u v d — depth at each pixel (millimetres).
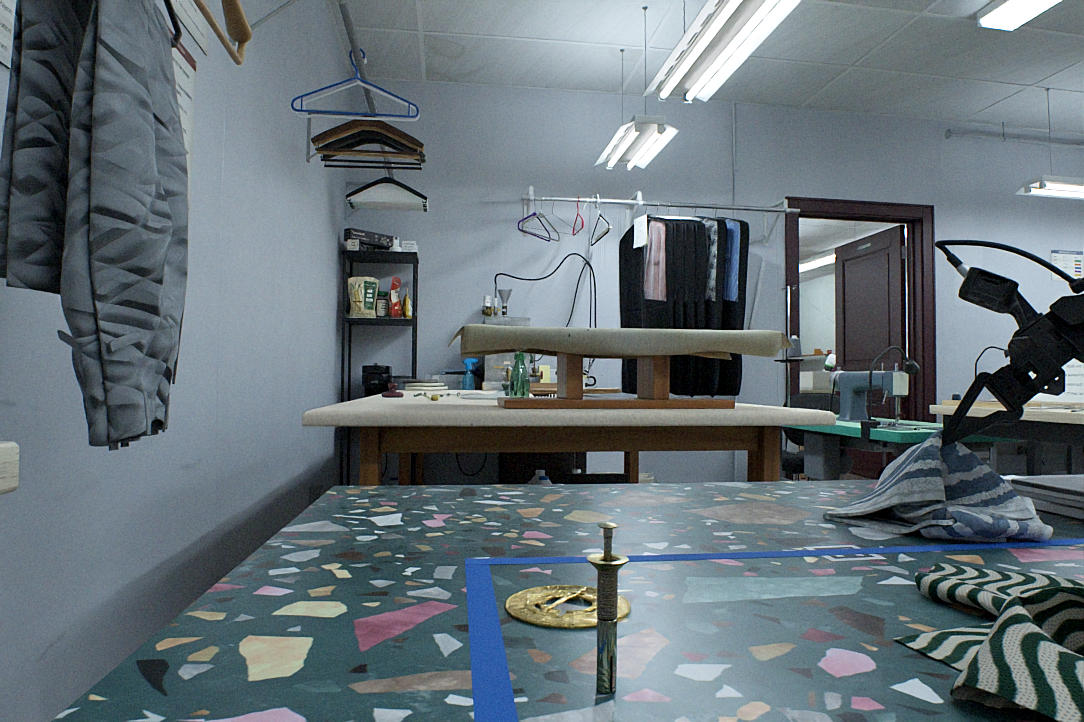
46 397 1029
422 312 4123
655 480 4293
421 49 3731
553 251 4238
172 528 1527
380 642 373
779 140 4456
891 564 535
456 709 297
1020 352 589
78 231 740
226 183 1878
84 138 747
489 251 4185
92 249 747
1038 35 3416
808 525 684
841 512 700
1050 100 4219
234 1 997
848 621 407
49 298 1034
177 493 1557
